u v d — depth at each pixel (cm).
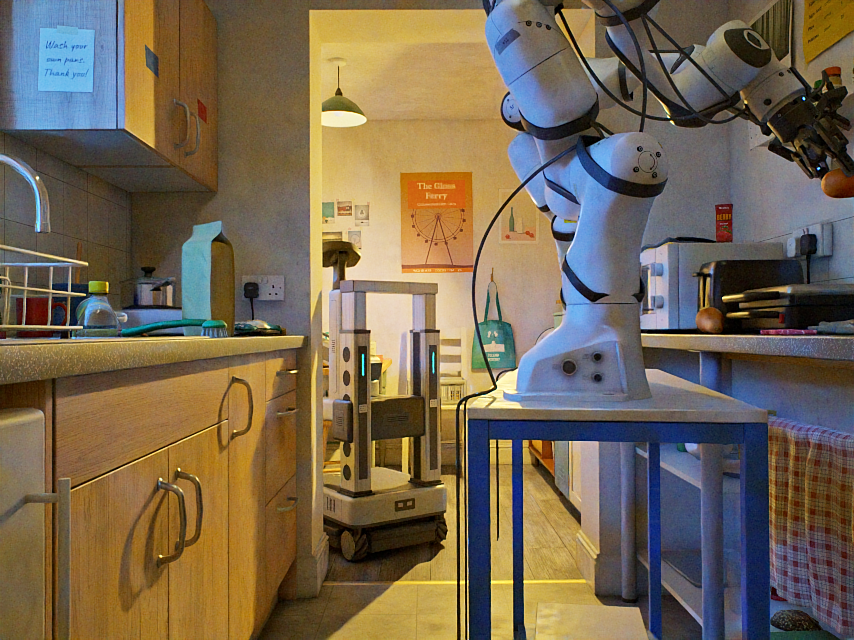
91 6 180.4
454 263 522.6
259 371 202.8
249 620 189.6
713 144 264.2
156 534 124.2
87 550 98.7
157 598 124.5
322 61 411.2
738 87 128.6
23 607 76.9
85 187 226.4
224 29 263.7
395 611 248.1
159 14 204.4
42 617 80.7
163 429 127.8
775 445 145.6
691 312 214.3
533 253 523.9
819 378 205.1
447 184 523.7
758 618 93.7
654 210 263.8
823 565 129.1
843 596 123.2
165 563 124.9
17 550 75.9
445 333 516.7
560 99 108.8
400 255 523.3
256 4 263.9
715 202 264.0
